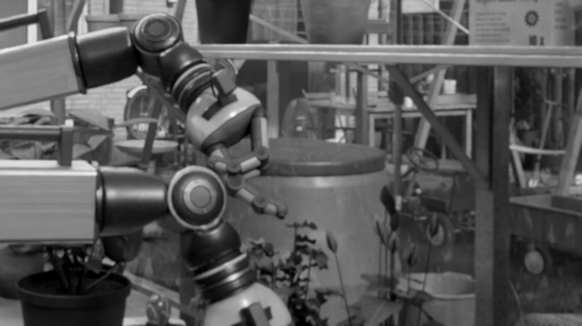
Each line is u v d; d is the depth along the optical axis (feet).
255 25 21.536
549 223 18.805
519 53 3.160
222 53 4.621
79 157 33.355
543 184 30.948
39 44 3.726
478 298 4.019
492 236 3.958
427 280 15.038
